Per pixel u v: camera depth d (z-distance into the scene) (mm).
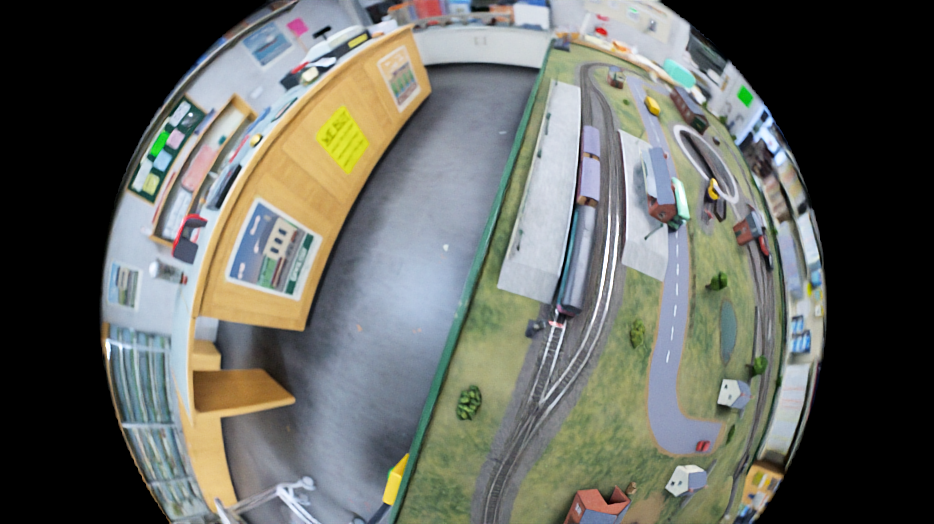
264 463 1277
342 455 1193
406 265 1319
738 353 251
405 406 1191
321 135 847
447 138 1454
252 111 937
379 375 1240
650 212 322
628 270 338
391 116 1269
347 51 650
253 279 806
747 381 225
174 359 490
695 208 324
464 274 1258
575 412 318
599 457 294
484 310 365
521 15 836
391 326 1274
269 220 796
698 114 265
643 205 334
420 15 1050
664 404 286
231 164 598
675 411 277
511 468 314
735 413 222
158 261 315
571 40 498
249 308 816
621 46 425
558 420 320
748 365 224
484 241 372
